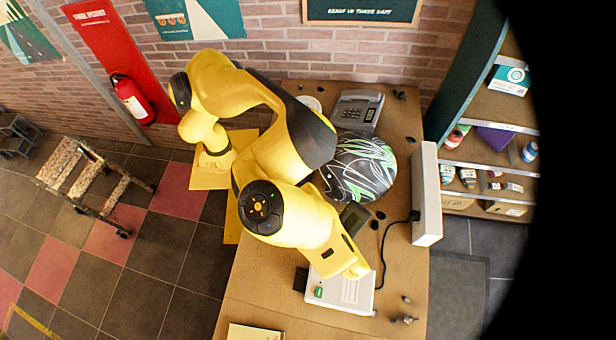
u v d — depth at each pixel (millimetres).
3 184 2926
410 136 1096
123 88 1673
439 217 789
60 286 2088
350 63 1241
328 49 1209
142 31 1420
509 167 1107
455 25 917
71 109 2515
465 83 901
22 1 1407
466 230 1649
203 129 1003
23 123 3302
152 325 1792
